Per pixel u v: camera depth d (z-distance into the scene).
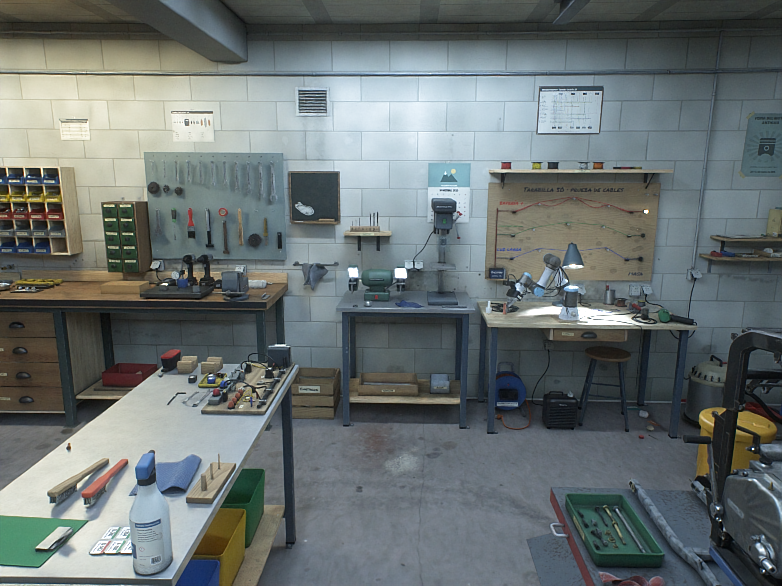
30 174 4.078
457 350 4.294
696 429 3.943
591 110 3.974
